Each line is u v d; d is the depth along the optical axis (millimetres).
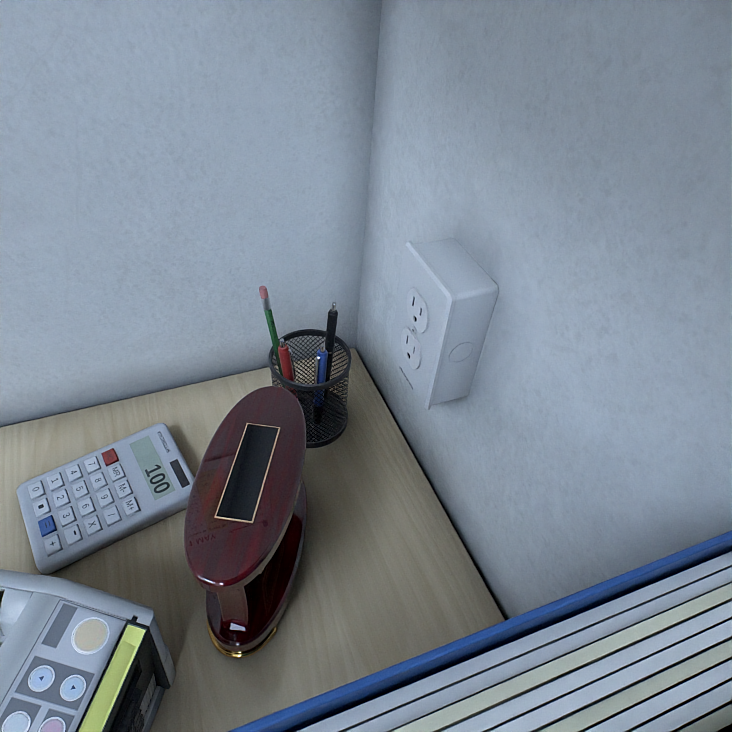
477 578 498
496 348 402
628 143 257
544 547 400
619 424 302
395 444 599
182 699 416
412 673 175
